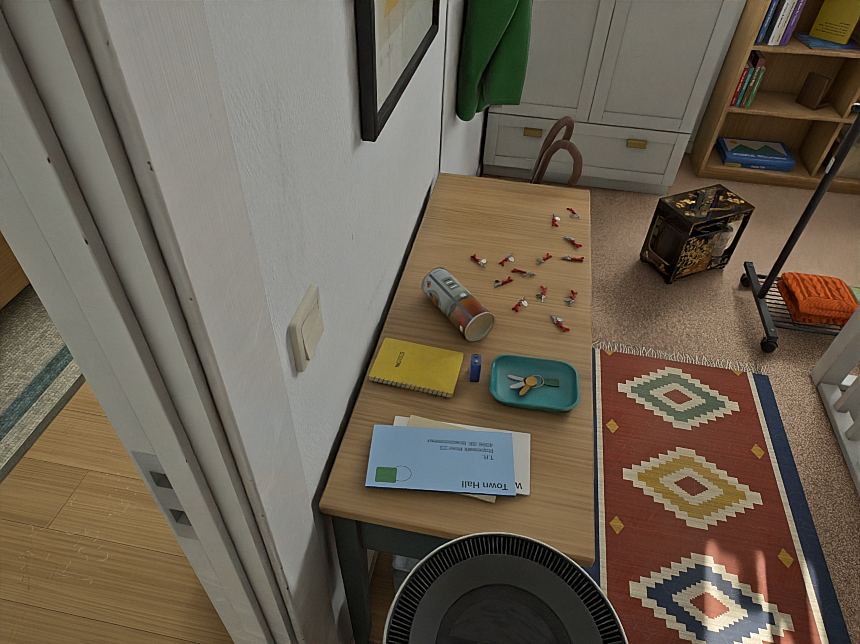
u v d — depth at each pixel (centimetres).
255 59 48.3
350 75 73.4
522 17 157.7
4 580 154.0
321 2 60.4
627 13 246.2
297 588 80.3
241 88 46.7
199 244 41.1
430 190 154.5
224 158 42.7
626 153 287.3
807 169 308.8
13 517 166.5
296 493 73.0
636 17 247.2
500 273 124.2
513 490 85.6
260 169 52.3
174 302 41.7
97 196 35.1
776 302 243.1
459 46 166.8
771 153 310.4
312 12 58.5
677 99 265.9
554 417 97.0
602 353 218.4
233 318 48.1
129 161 34.5
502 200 145.2
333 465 89.3
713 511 172.9
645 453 186.9
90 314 40.8
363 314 100.4
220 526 62.0
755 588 157.1
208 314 43.9
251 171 50.6
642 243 271.0
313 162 65.2
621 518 170.4
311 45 59.5
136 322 42.2
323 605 98.0
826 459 187.9
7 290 218.2
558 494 86.7
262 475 60.3
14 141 31.8
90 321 41.3
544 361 103.5
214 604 81.7
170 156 36.2
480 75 164.3
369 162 88.8
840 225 285.9
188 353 44.7
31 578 154.5
